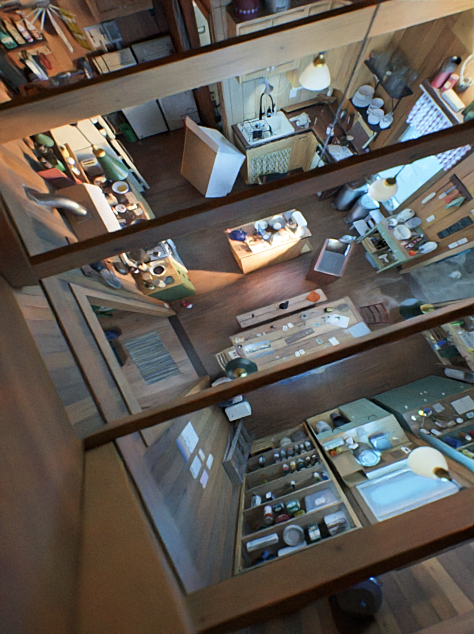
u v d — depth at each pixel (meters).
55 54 3.341
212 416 3.058
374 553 1.155
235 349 3.446
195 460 2.085
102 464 0.895
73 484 0.661
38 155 2.420
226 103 3.074
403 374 3.833
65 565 0.374
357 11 1.559
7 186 1.667
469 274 4.058
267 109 3.305
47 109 1.524
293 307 3.533
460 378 3.552
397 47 2.396
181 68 1.546
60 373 1.278
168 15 3.220
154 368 3.850
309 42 1.644
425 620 1.356
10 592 0.229
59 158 2.494
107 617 0.310
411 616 1.391
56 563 0.347
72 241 2.096
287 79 3.030
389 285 4.035
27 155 2.210
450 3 1.697
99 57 3.415
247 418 3.747
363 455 2.846
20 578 0.253
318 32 1.603
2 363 0.528
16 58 3.255
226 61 1.591
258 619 1.085
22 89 2.657
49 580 0.307
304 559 1.238
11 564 0.249
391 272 4.066
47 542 0.349
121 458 1.347
